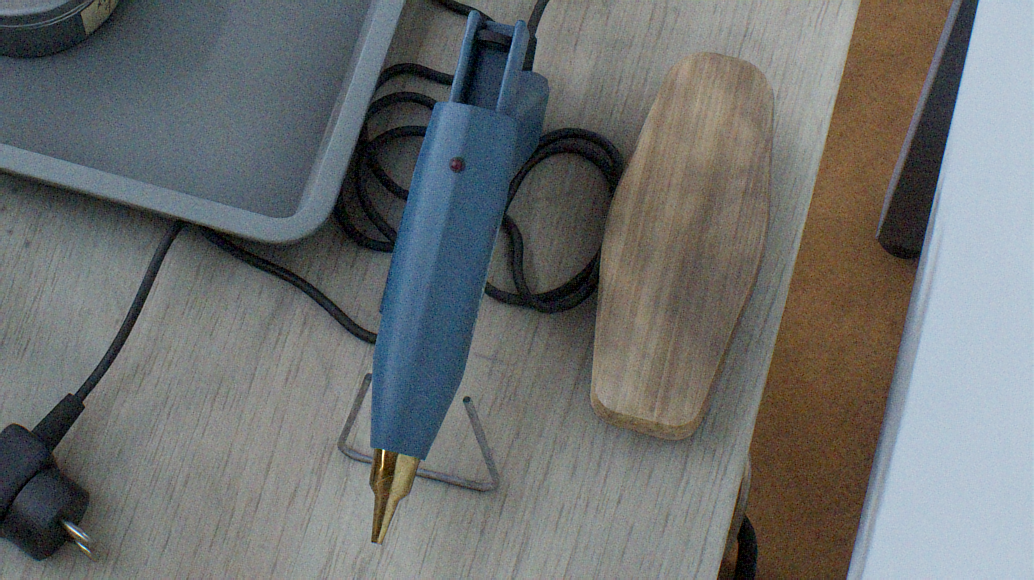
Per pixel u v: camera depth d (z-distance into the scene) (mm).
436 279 998
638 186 1097
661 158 1104
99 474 1086
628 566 1058
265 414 1097
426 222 1004
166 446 1091
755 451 1994
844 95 2145
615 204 1095
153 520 1075
